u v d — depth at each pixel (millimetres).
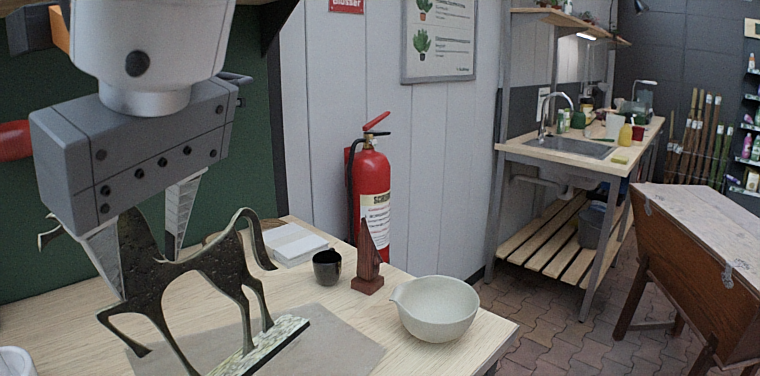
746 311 785
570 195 2052
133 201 204
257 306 712
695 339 1565
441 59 1582
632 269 2321
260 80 985
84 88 684
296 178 1200
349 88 1273
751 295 763
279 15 873
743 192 2892
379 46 1327
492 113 2006
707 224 1164
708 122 3225
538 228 2593
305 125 1182
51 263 689
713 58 3205
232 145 969
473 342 611
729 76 3109
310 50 1131
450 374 543
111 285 235
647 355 1543
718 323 949
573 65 2891
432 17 1486
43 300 654
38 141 156
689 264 1152
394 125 1470
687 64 3451
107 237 214
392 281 803
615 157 1686
